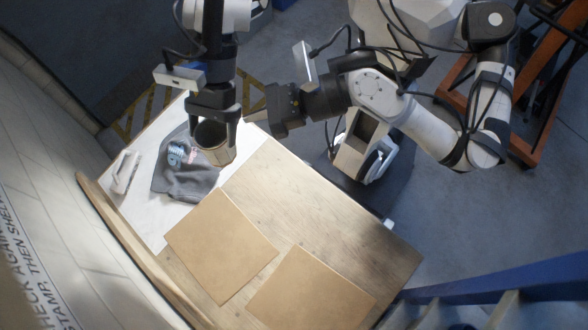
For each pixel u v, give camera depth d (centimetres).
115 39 171.9
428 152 62.7
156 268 87.3
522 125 194.4
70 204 74.6
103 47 168.1
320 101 60.6
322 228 94.3
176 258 92.6
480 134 56.7
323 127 200.5
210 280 76.6
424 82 210.5
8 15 114.5
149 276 80.9
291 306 73.4
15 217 44.4
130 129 208.6
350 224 94.3
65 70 154.5
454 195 179.0
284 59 223.4
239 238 80.5
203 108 61.1
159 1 180.2
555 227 165.4
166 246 94.2
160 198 100.3
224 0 48.6
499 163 59.0
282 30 235.0
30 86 131.2
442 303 55.0
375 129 111.4
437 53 68.8
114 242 83.3
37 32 127.9
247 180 101.3
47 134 101.9
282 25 237.2
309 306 73.2
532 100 119.4
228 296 74.9
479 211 174.1
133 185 102.6
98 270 59.6
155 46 201.9
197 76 47.8
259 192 99.6
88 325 40.0
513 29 53.9
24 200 52.0
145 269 81.7
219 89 58.4
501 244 165.3
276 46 228.7
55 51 142.1
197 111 61.8
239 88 215.6
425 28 63.0
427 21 61.5
